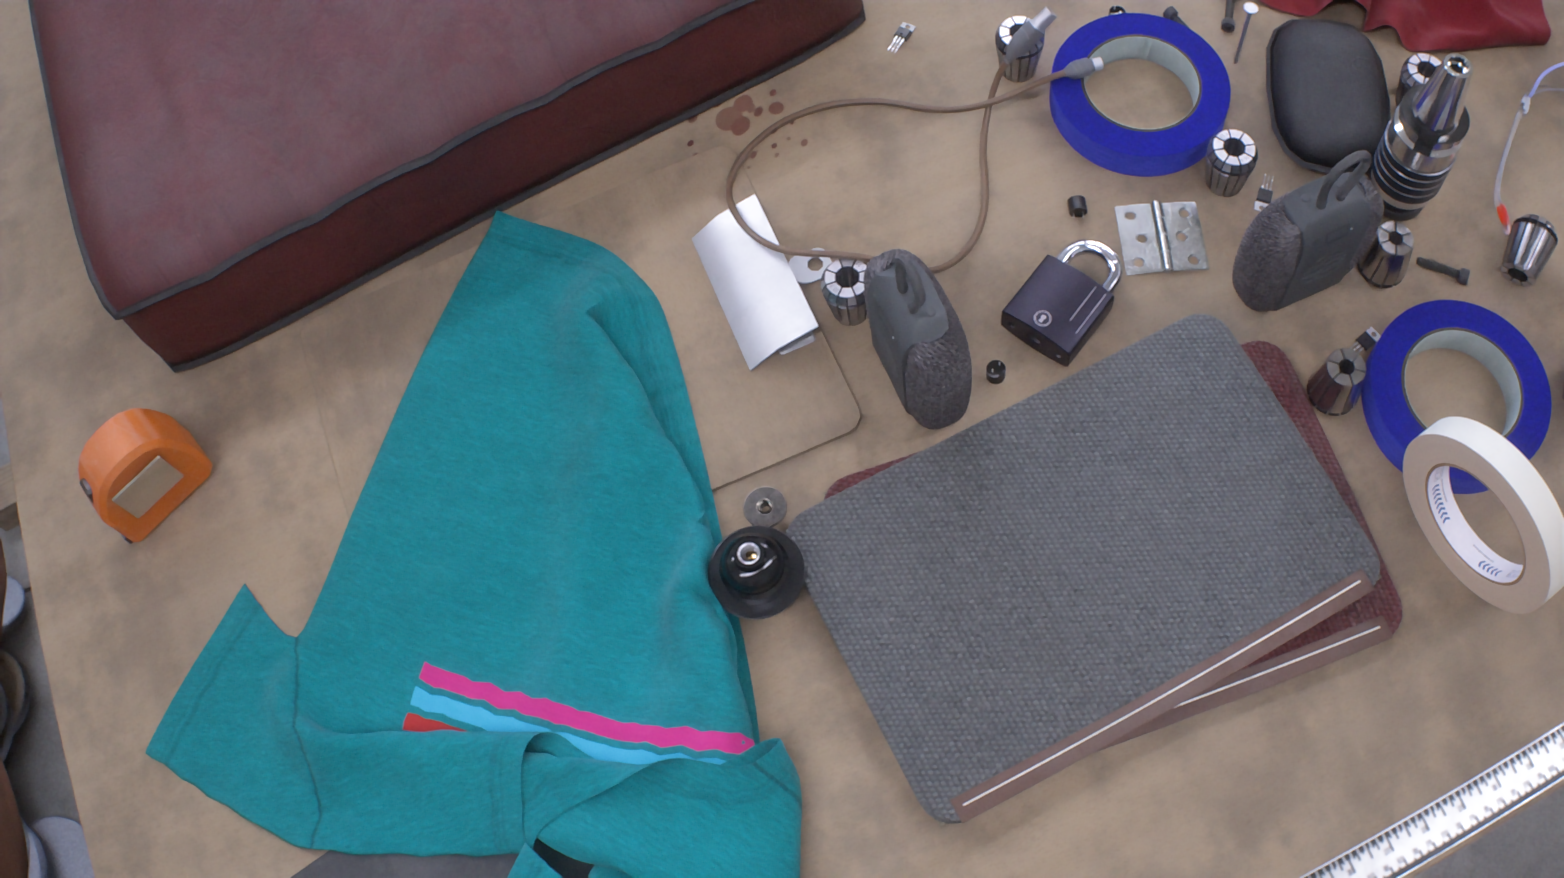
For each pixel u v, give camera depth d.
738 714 0.740
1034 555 0.773
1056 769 0.727
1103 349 0.832
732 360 0.850
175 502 0.848
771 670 0.779
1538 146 0.857
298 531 0.840
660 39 0.844
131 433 0.795
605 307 0.852
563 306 0.861
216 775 0.783
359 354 0.879
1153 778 0.734
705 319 0.862
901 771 0.750
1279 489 0.772
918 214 0.879
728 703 0.740
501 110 0.832
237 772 0.783
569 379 0.844
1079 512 0.780
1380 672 0.741
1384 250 0.796
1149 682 0.740
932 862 0.730
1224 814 0.723
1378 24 0.892
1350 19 0.909
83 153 0.831
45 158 0.985
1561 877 1.458
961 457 0.799
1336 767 0.725
